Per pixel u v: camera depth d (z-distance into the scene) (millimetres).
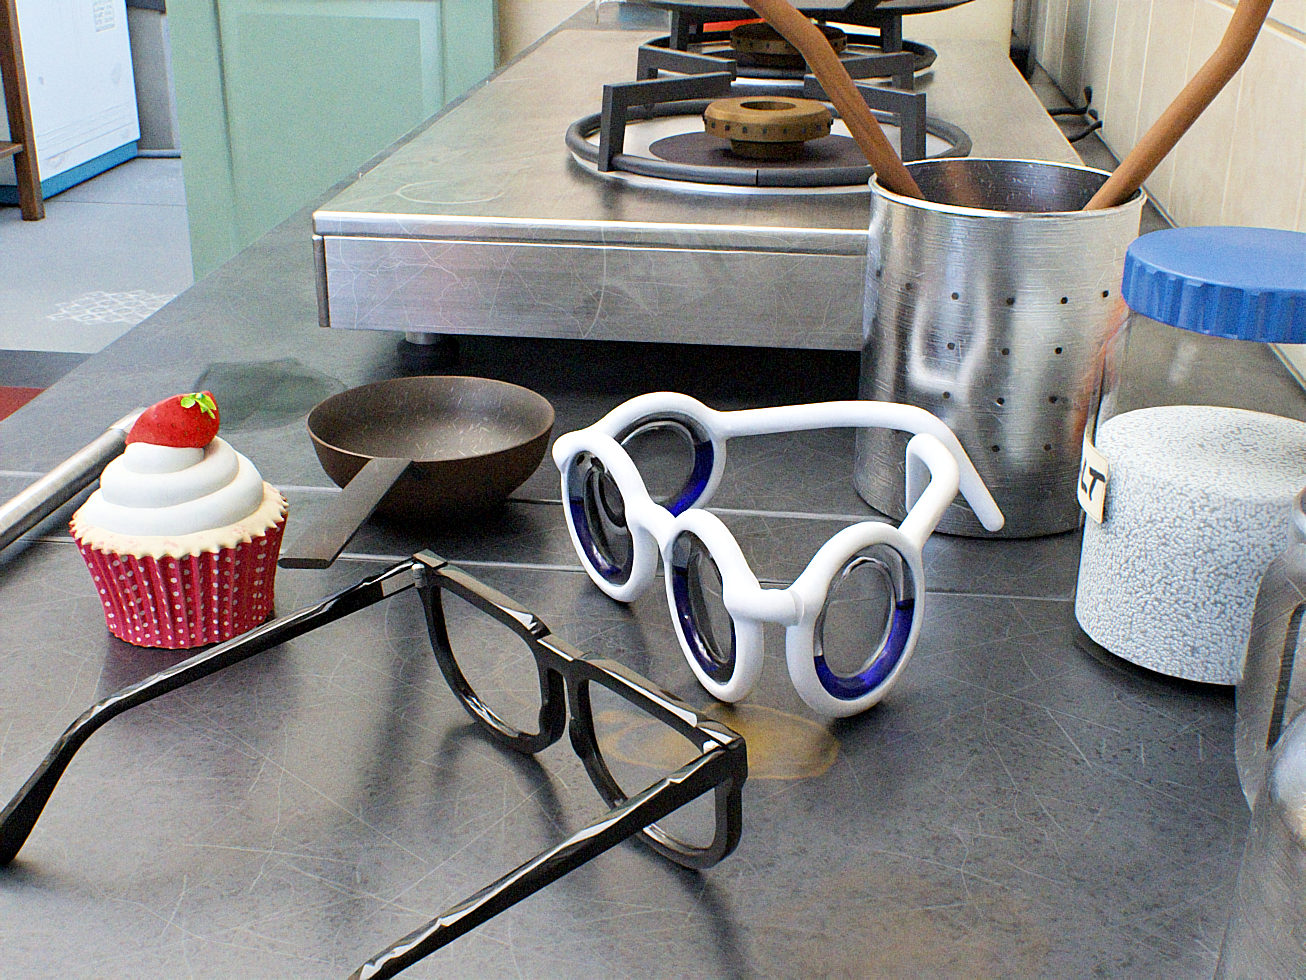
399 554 591
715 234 711
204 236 2995
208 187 2956
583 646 527
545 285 729
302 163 2901
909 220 580
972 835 430
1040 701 496
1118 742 475
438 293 736
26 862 415
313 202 1130
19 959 380
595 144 871
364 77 2815
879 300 605
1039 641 533
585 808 440
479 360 804
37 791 414
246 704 490
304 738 473
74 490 622
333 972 377
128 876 410
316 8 2791
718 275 718
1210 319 463
